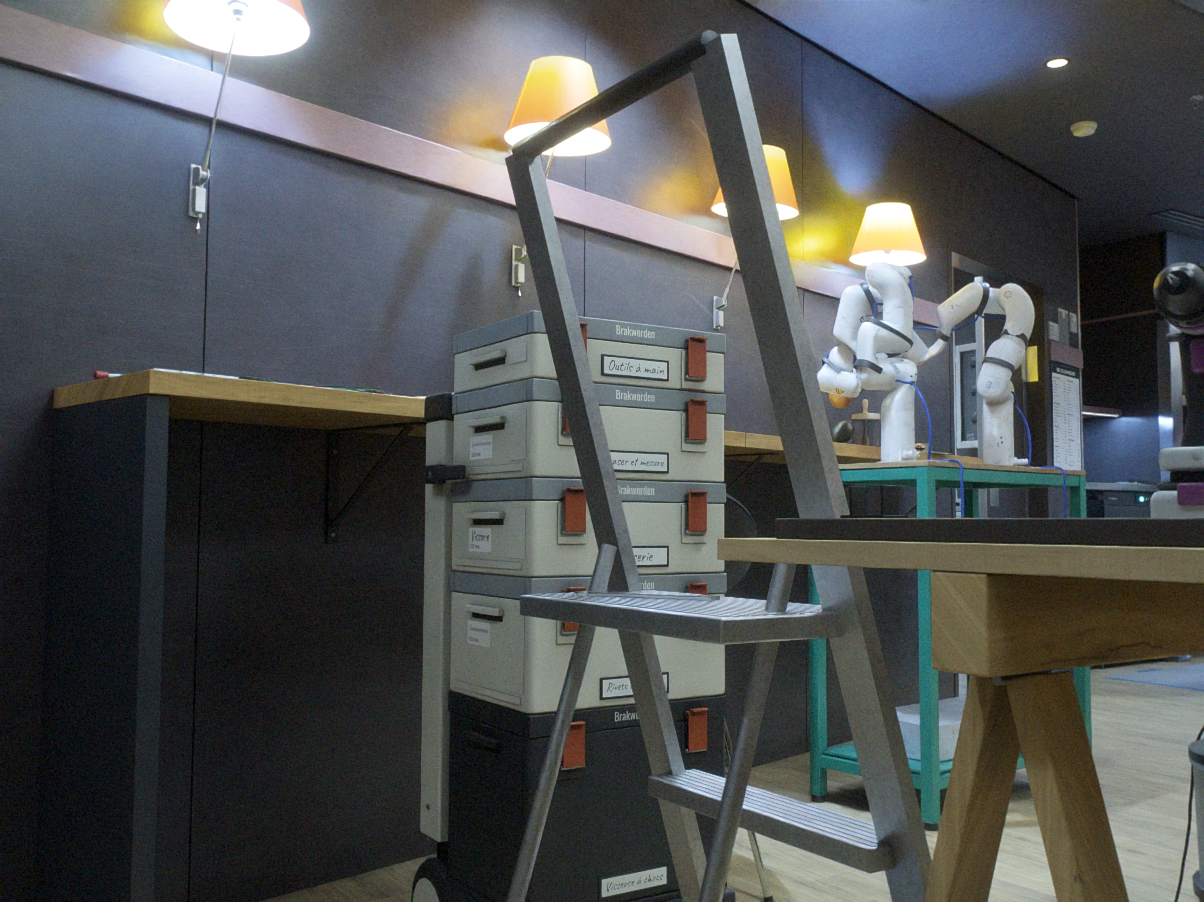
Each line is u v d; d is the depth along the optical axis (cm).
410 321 273.1
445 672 201.9
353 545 258.3
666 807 148.6
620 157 333.4
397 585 267.0
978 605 68.7
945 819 75.1
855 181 435.8
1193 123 495.6
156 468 184.4
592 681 181.3
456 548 199.1
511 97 301.3
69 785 196.4
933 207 484.6
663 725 144.7
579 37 322.2
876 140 449.6
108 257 219.2
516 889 129.7
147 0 227.2
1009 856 271.8
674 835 148.8
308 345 251.7
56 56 211.7
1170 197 607.5
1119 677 591.5
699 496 193.9
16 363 205.9
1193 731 438.0
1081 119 491.3
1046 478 337.8
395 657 265.7
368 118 266.4
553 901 175.3
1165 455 103.4
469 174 286.8
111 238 219.8
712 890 104.1
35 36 209.0
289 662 244.8
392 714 264.4
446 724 201.4
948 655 70.5
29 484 206.7
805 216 407.9
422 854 269.2
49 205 211.4
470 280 287.9
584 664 136.1
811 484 110.1
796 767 370.1
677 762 145.7
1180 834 291.8
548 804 132.3
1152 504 102.7
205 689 230.3
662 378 192.1
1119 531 62.6
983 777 73.8
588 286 320.7
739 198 108.1
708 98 108.1
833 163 424.1
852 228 432.6
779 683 383.3
